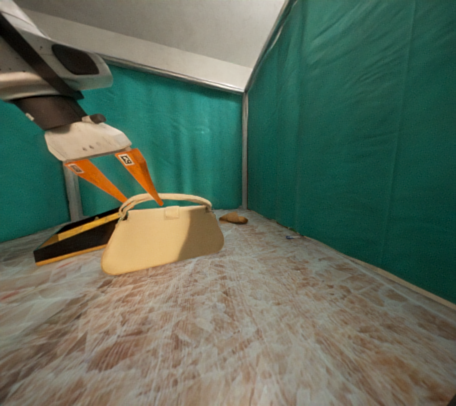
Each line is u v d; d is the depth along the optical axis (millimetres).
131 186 739
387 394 109
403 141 234
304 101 428
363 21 274
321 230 393
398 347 141
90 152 180
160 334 155
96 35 974
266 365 128
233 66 1273
